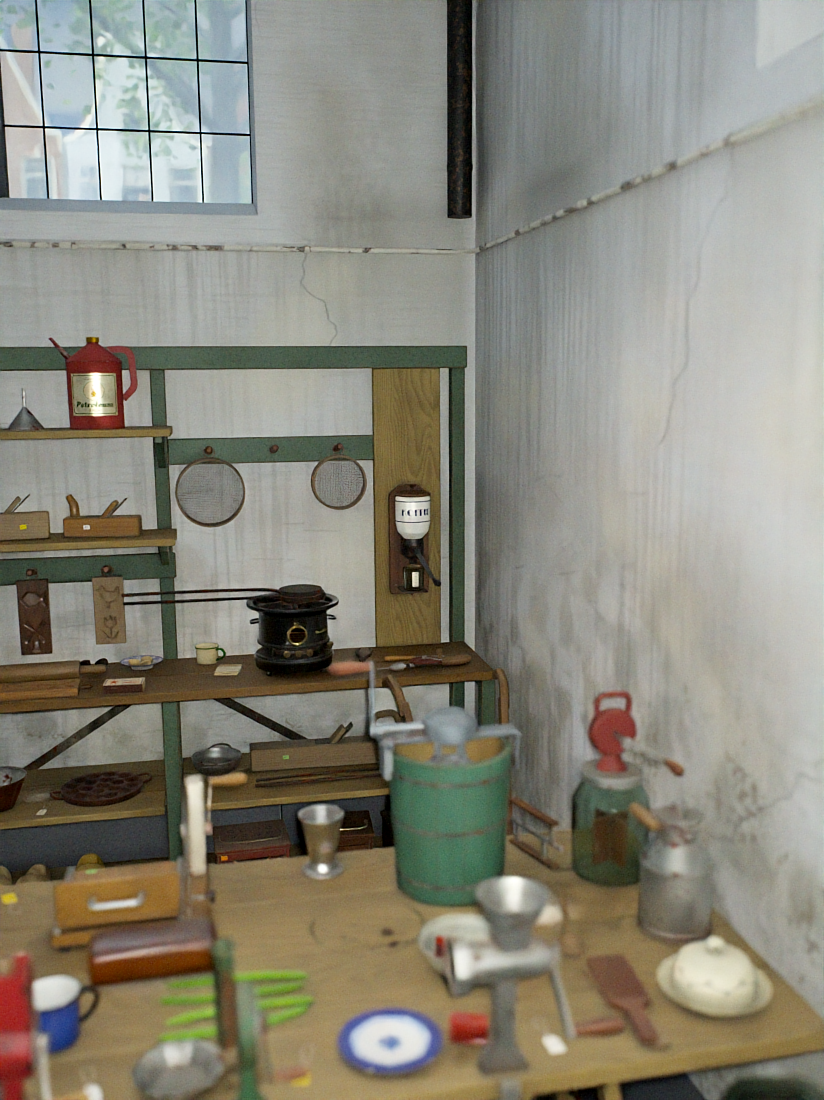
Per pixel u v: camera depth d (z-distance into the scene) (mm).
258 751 3361
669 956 1751
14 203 3231
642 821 1780
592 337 2499
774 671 1773
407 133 3353
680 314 2053
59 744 3413
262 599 3256
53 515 3319
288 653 3117
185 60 3367
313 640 3168
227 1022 1368
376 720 3440
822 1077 1684
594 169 2444
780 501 1733
